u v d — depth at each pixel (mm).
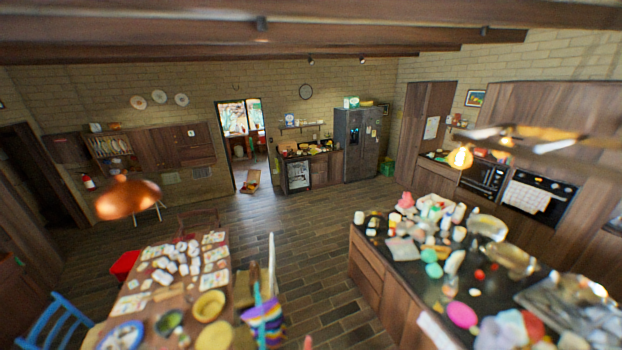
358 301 2454
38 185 4069
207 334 1494
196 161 4054
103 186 3943
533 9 1579
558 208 2431
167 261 2088
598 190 2143
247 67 3983
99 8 865
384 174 5459
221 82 3935
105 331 1569
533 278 1630
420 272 1725
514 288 1563
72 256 3324
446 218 2110
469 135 1322
